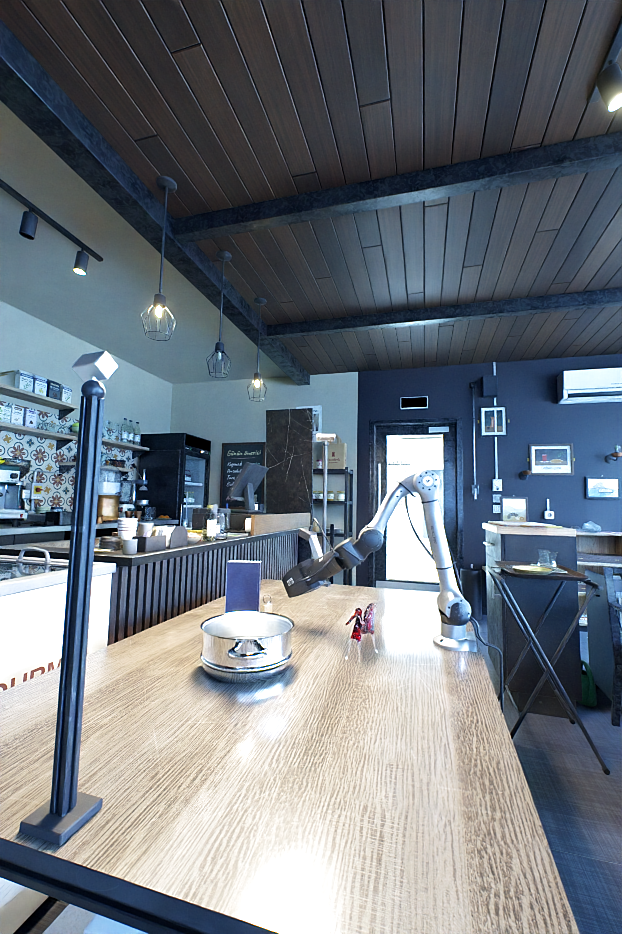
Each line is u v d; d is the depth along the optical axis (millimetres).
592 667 2477
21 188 2088
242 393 5210
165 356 4462
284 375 5032
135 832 457
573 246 2445
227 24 1348
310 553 3371
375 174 1945
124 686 815
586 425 4119
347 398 4825
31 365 3535
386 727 685
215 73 1506
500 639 2327
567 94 1552
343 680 865
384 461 4791
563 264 2626
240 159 1877
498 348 4026
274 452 3500
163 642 1075
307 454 3420
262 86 1546
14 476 2892
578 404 4156
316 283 2916
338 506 4732
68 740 470
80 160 1753
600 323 3442
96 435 514
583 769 1726
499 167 1813
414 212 2191
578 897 1154
